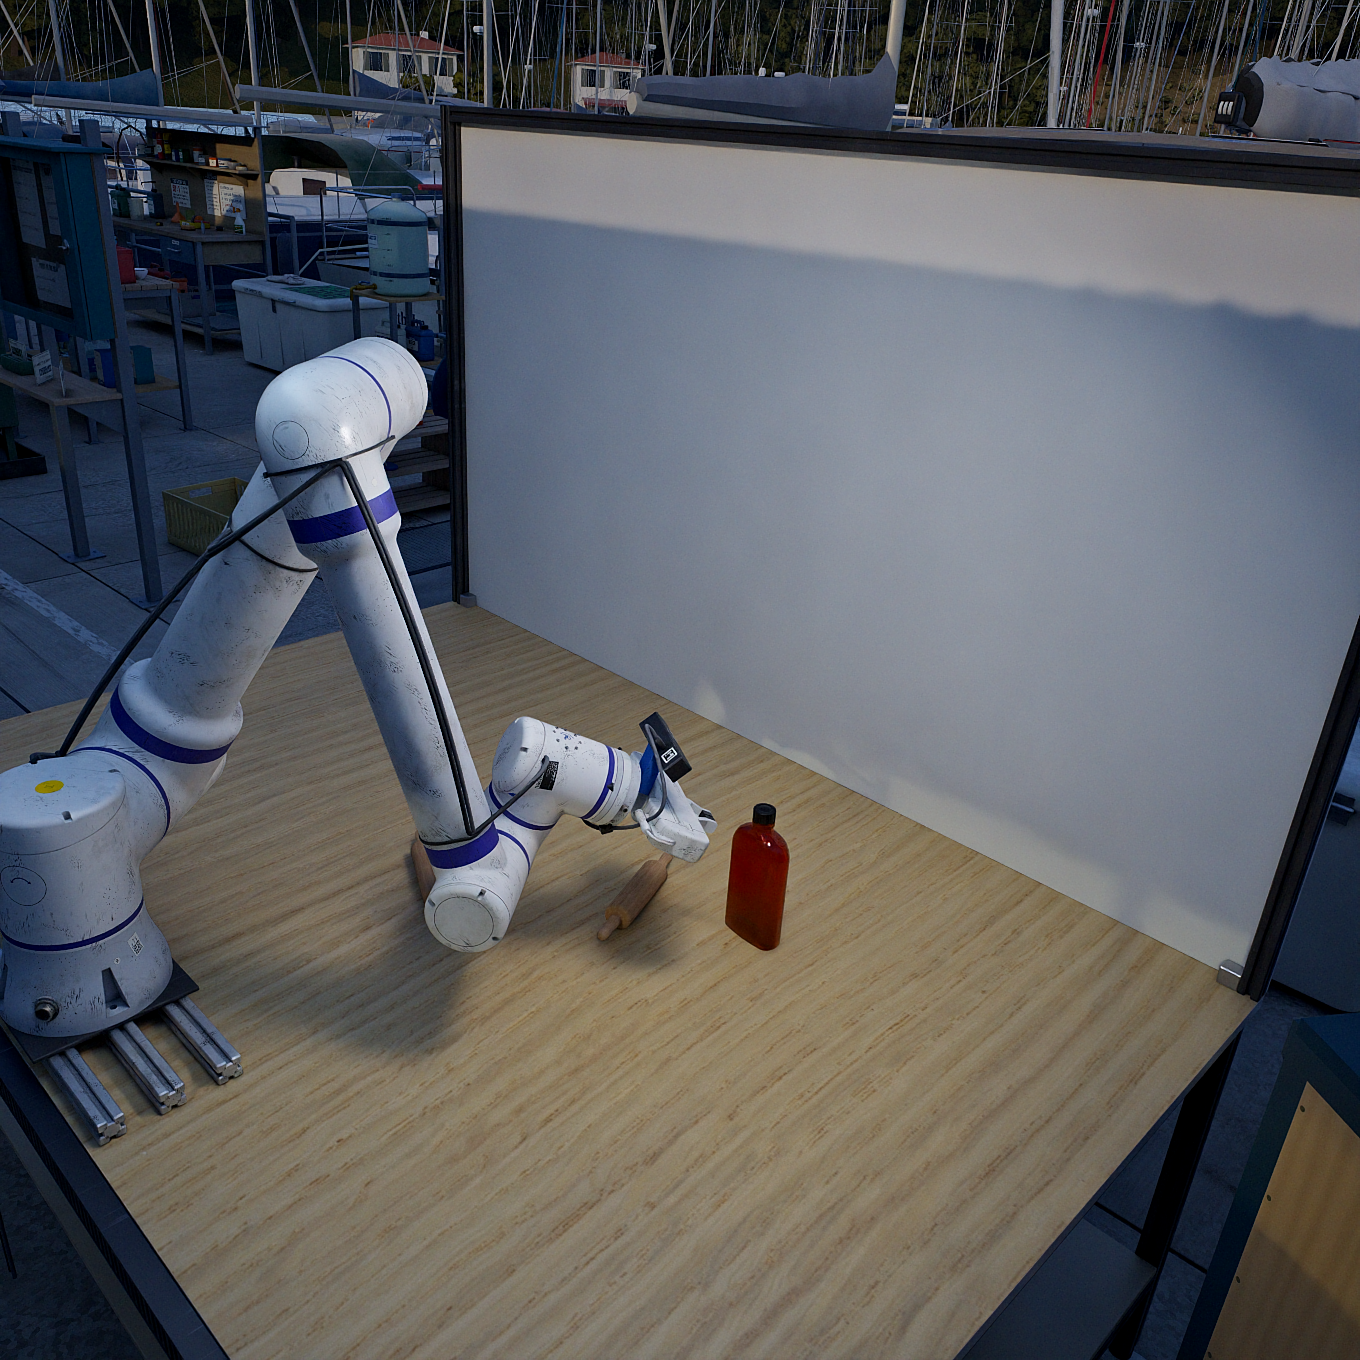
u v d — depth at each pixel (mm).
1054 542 1712
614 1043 1502
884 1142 1380
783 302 1939
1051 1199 1319
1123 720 1710
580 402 2356
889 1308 1184
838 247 1837
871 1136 1387
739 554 2160
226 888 1748
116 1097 1373
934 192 1699
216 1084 1400
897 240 1761
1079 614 1714
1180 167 1431
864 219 1791
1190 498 1558
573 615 2555
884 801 2072
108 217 4066
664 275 2108
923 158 1697
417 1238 1226
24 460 6021
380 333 7826
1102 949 1739
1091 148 1498
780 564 2096
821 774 2162
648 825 1486
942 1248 1252
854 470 1928
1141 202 1502
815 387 1939
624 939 1694
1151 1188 2305
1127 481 1611
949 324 1738
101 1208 1239
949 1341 1156
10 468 5984
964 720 1906
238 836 1873
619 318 2216
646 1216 1267
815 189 1838
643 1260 1218
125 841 1403
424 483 6042
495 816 1368
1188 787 1667
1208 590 1573
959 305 1718
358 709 2290
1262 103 7328
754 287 1973
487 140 2344
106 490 5920
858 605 1997
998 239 1649
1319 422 1425
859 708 2056
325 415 1167
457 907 1365
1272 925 1610
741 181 1934
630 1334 1142
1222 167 1404
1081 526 1676
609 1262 1213
